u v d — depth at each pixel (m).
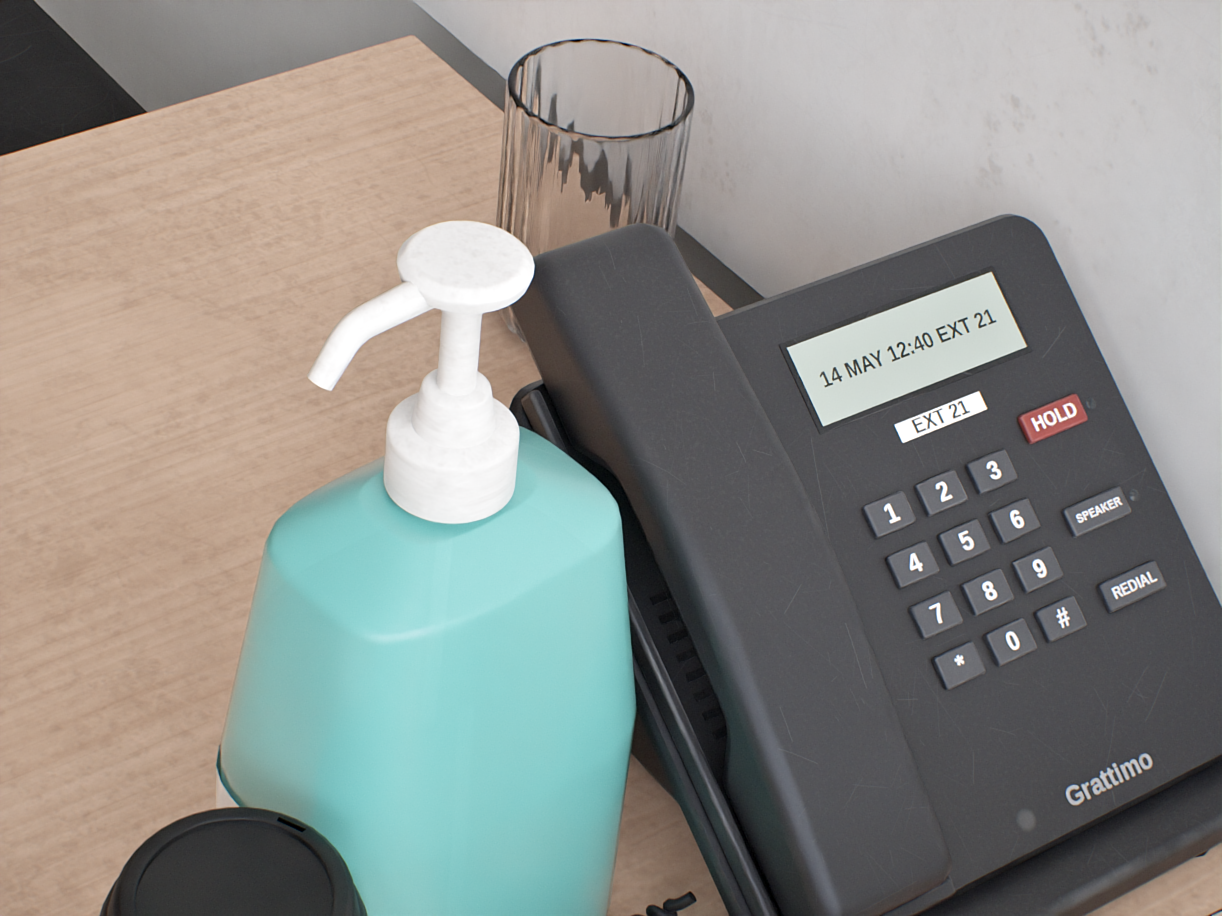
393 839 0.734
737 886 0.806
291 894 0.702
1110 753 0.871
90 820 0.856
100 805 0.861
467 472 0.703
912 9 0.970
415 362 1.039
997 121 0.953
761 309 0.866
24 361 1.019
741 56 1.058
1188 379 0.918
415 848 0.739
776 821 0.789
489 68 1.249
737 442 0.805
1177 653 0.893
